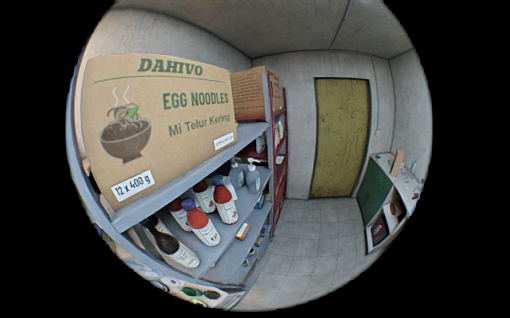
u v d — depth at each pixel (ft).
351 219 2.818
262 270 1.832
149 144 0.467
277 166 4.362
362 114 3.664
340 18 1.361
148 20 0.864
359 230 1.890
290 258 2.198
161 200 0.423
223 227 1.129
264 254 2.652
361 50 2.540
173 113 0.614
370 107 3.200
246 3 1.497
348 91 3.809
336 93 4.114
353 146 4.133
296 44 3.573
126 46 0.729
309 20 1.934
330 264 1.098
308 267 1.452
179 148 0.653
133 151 0.374
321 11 1.400
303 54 4.116
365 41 1.783
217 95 0.986
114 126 0.277
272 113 2.534
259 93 2.716
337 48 3.191
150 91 0.461
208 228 0.775
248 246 1.482
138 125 0.409
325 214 3.961
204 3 1.273
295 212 4.764
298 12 1.693
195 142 0.776
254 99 2.809
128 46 0.767
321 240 2.576
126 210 0.221
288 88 4.802
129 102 0.351
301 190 5.510
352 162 4.242
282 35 2.990
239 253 1.306
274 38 3.224
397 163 1.391
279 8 1.649
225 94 1.089
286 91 4.871
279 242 3.170
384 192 1.602
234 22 2.217
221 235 0.993
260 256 2.392
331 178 4.896
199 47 2.293
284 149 5.488
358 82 3.439
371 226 1.446
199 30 2.159
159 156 0.520
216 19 1.957
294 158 5.358
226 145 1.104
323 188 5.177
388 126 2.721
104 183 0.166
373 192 2.395
